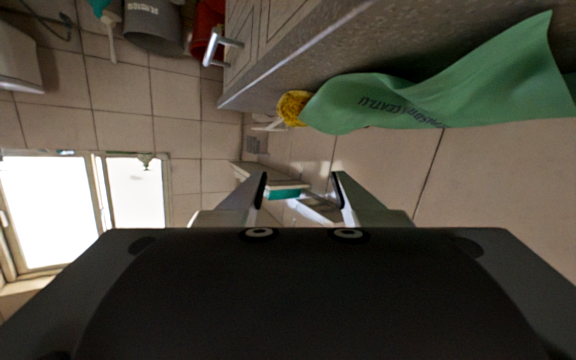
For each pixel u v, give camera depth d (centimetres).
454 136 30.2
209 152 131.9
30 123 91.4
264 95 26.2
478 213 27.9
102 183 125.8
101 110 101.2
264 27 20.5
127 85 102.7
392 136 39.1
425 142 33.8
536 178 23.2
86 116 99.2
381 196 41.7
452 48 10.8
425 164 33.9
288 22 15.9
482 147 27.4
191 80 114.9
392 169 39.3
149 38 94.5
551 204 22.3
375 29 9.5
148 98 108.3
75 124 98.3
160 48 98.0
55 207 116.7
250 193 8.8
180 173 127.7
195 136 125.0
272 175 75.5
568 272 21.4
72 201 119.5
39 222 115.5
